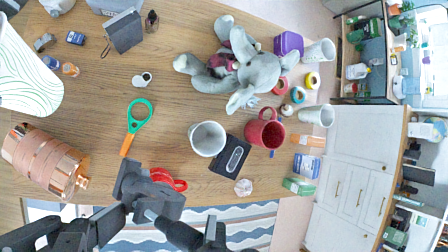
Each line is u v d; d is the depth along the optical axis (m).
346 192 1.458
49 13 0.287
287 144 0.624
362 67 1.511
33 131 0.270
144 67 0.420
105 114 0.391
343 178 1.511
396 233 1.020
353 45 1.741
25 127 0.260
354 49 1.749
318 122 0.548
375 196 1.212
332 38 1.776
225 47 0.436
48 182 0.257
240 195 0.531
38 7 0.284
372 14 1.585
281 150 0.615
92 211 0.985
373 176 1.254
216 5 0.480
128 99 0.411
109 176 0.403
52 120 0.336
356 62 1.773
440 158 1.022
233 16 0.505
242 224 1.465
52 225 0.072
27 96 0.118
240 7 1.305
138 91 0.420
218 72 0.433
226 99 0.518
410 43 1.298
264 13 1.398
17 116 0.293
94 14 0.352
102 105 0.386
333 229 1.505
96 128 0.384
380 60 1.601
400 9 1.148
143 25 0.407
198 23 0.465
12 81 0.095
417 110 1.075
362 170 1.353
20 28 0.309
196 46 0.469
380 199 1.169
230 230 1.422
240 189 0.529
